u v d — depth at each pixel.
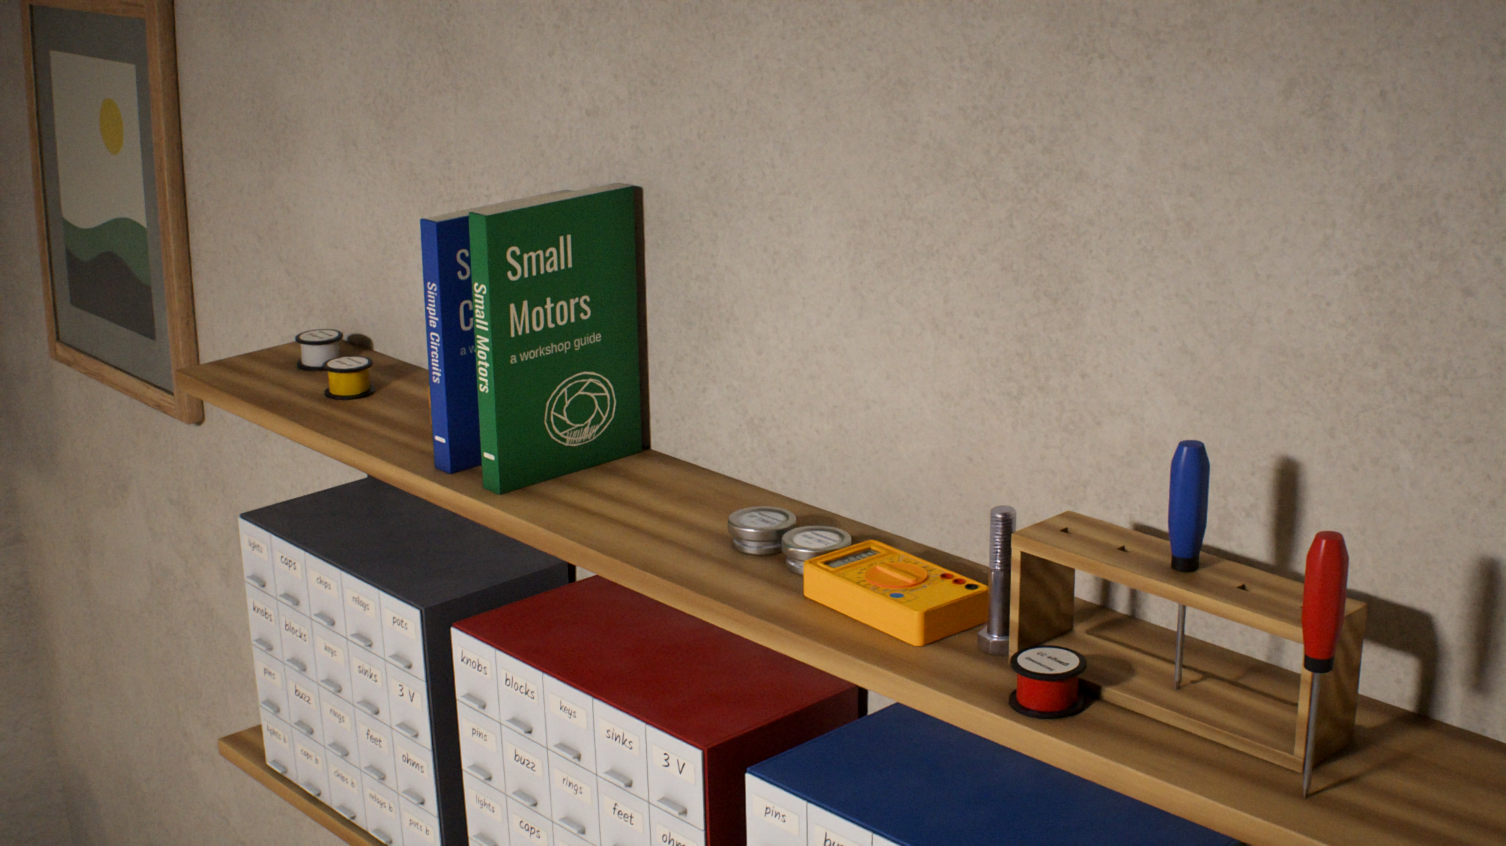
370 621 1.937
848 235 1.628
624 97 1.788
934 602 1.465
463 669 1.833
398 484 1.826
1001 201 1.507
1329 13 1.273
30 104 2.656
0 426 3.008
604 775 1.693
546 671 1.743
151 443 2.635
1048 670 1.343
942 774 1.560
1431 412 1.283
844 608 1.508
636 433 1.845
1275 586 1.301
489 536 2.036
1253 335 1.372
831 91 1.607
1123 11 1.390
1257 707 1.329
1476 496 1.271
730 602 1.533
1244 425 1.393
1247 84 1.331
